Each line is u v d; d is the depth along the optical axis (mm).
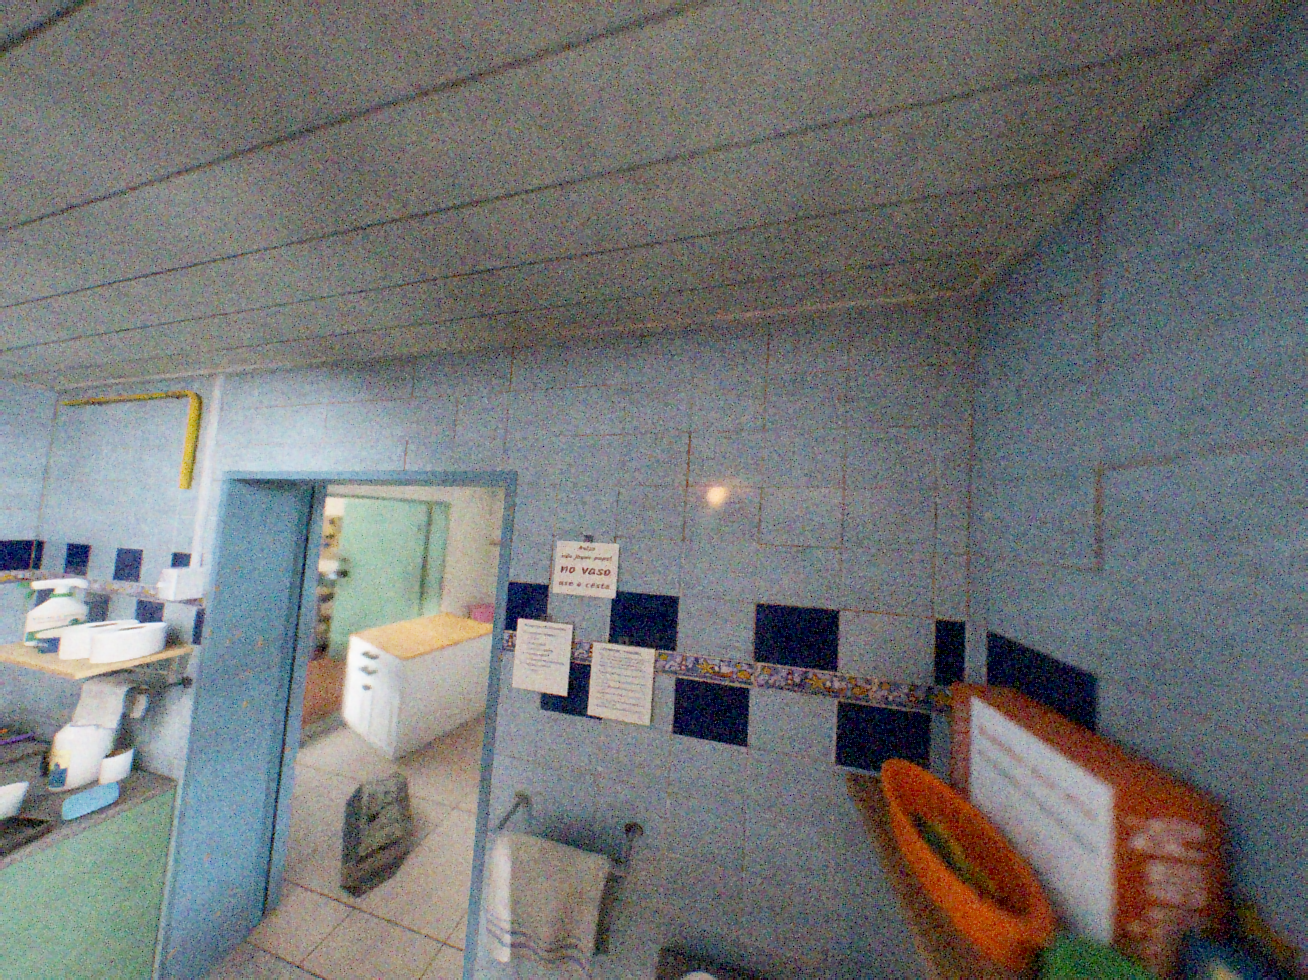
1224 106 264
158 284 586
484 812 686
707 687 601
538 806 660
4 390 1079
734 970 562
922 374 553
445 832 1379
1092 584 342
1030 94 291
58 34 275
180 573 888
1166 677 280
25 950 715
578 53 276
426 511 2787
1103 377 341
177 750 912
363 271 536
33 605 1119
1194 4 239
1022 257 451
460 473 753
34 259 535
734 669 592
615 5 249
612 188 387
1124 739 307
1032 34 257
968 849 345
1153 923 235
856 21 253
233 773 971
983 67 276
